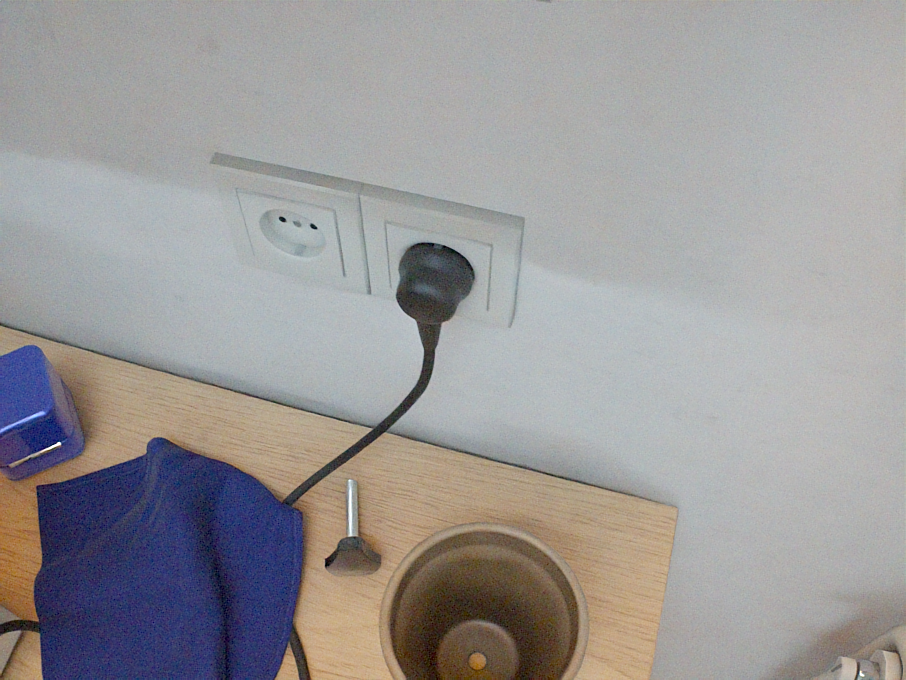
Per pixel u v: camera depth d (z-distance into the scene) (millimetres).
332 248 472
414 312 449
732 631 823
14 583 562
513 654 536
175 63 404
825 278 399
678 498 623
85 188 512
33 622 515
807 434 509
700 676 977
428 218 430
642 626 553
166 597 539
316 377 627
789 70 315
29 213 555
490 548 500
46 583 543
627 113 355
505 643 540
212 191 479
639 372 506
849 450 510
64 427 585
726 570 705
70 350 668
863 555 617
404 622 483
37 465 597
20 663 532
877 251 375
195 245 529
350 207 440
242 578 564
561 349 510
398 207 430
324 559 577
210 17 374
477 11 335
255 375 653
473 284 464
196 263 546
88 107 448
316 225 460
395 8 344
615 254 429
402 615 482
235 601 557
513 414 589
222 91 411
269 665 535
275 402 682
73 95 443
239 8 366
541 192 408
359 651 543
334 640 547
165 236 531
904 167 333
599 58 337
